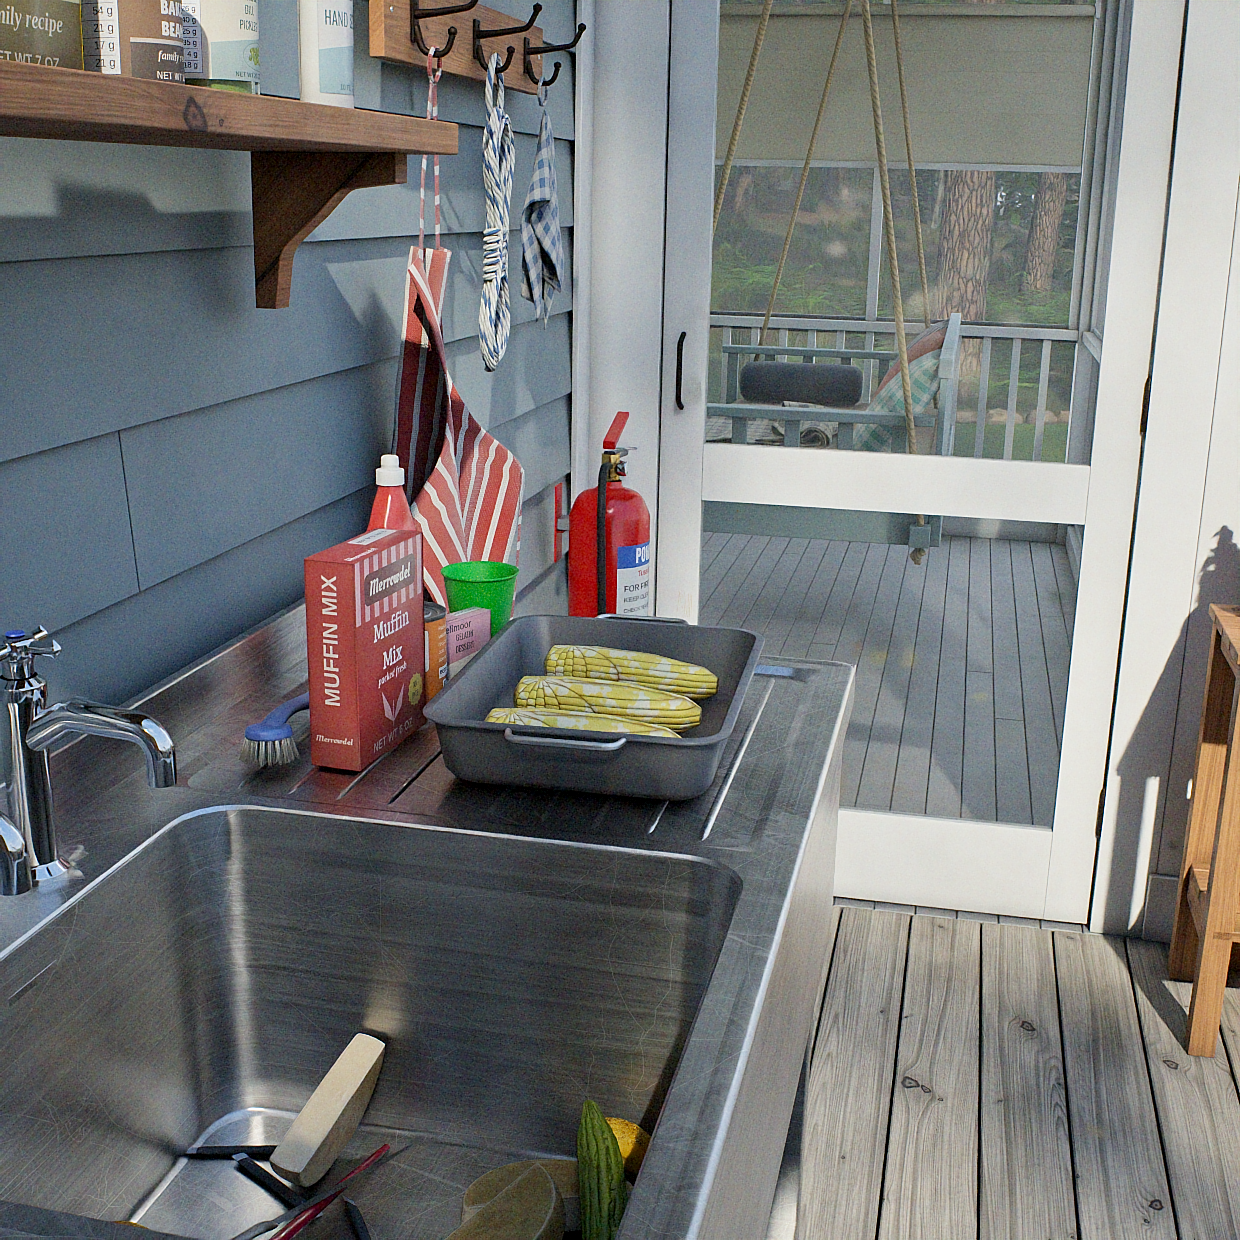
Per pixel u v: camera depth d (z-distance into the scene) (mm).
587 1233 1113
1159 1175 2252
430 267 1870
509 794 1313
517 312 2491
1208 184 2616
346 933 1266
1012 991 2785
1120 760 2913
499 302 2148
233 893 1276
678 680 1514
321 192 1474
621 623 1604
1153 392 2726
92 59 1048
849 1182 2230
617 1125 1202
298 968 1284
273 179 1482
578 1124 1257
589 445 2989
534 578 2717
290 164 1474
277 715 1377
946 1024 2669
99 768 1268
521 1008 1244
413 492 1931
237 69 1176
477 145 2250
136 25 1041
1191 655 2832
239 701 1514
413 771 1361
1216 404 2707
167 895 1218
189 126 993
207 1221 1176
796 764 1379
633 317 2904
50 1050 1063
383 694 1379
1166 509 2774
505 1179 1186
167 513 1441
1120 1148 2318
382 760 1385
